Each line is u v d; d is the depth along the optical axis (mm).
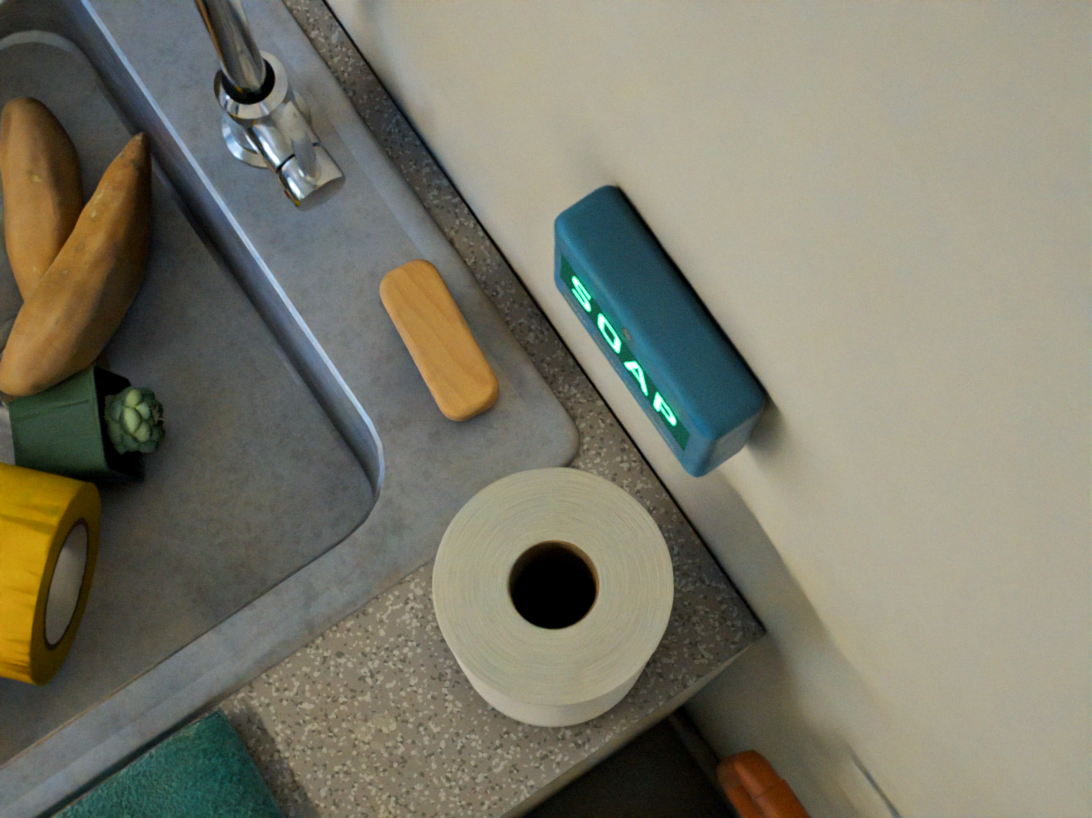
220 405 1413
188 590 1389
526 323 1248
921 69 478
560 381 1242
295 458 1406
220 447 1408
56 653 1337
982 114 461
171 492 1402
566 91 828
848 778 1281
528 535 992
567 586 1166
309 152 1136
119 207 1374
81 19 1356
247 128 1209
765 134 619
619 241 837
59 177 1395
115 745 1198
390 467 1230
